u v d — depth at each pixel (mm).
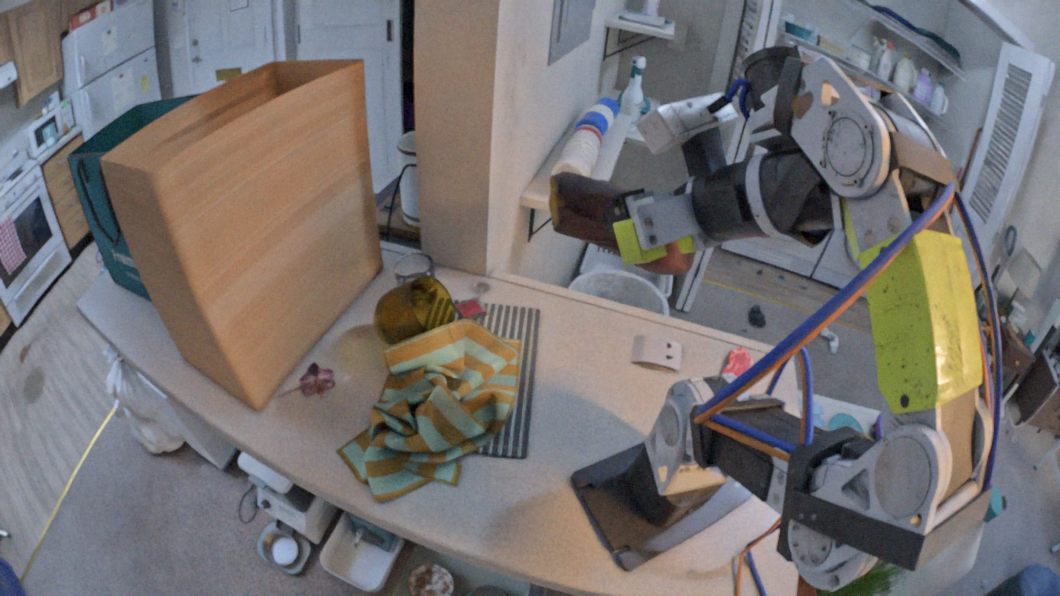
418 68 517
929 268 133
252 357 459
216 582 964
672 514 398
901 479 127
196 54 2198
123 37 1643
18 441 939
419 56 505
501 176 642
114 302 586
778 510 231
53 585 583
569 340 622
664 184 2005
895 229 149
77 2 1153
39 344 1413
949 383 122
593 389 565
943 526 104
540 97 718
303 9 1897
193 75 2314
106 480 1069
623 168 2023
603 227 387
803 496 194
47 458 983
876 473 144
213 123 467
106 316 558
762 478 249
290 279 493
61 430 1124
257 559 1071
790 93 193
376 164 2466
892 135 139
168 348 536
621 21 1144
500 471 474
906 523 118
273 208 430
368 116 2269
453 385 540
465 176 605
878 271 142
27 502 761
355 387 536
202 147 309
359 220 597
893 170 144
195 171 311
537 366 586
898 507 125
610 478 465
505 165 645
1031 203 1050
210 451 1166
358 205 583
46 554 659
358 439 482
